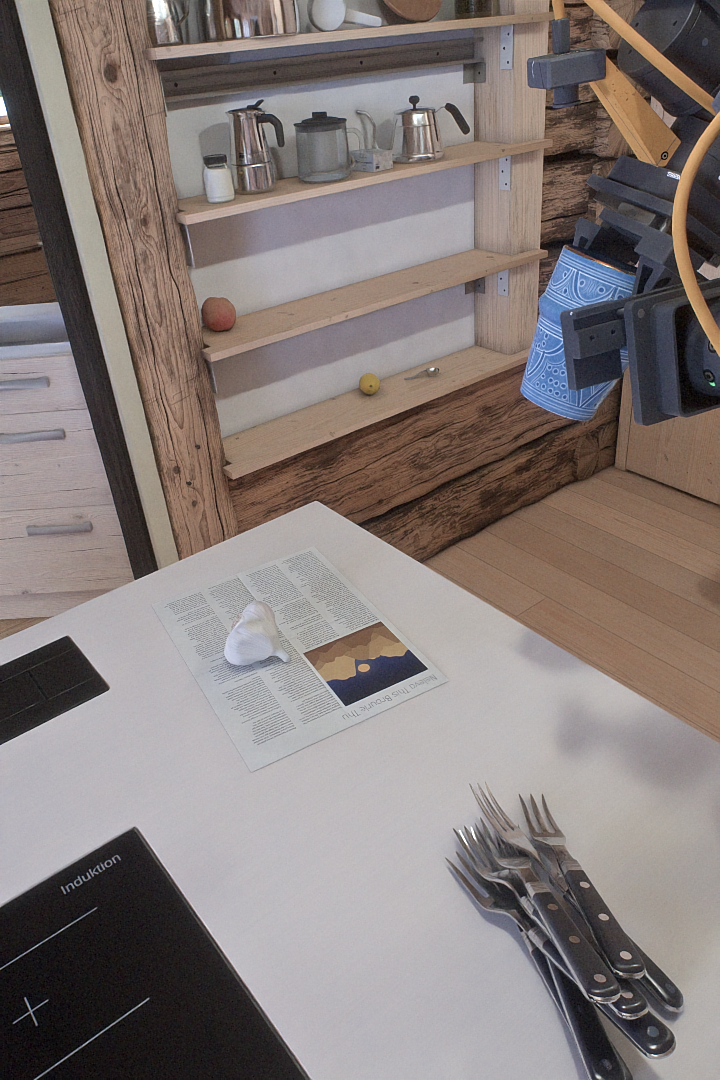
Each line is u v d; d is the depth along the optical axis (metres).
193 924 0.596
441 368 2.398
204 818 0.677
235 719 0.771
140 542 2.018
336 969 0.560
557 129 2.263
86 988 0.561
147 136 1.565
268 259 1.985
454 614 0.882
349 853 0.638
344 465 2.217
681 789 0.665
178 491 1.914
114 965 0.574
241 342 1.824
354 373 2.292
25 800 0.707
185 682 0.822
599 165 2.400
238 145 1.719
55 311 2.370
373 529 2.400
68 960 0.579
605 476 2.974
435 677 0.799
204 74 1.719
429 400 2.246
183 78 1.695
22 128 1.556
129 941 0.588
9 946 0.592
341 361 2.247
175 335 1.756
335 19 1.708
